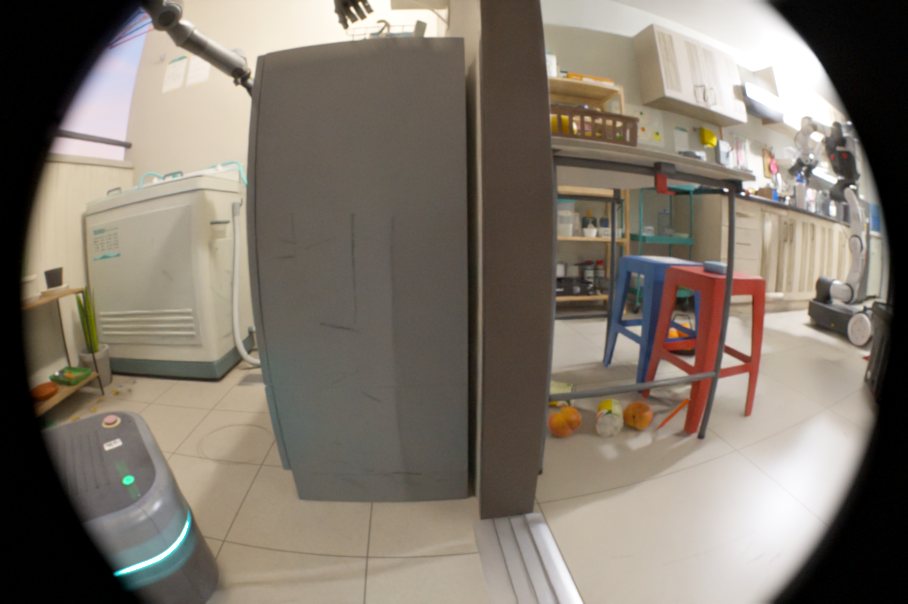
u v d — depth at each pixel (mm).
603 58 2315
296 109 590
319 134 606
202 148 1547
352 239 651
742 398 1109
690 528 591
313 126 601
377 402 716
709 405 894
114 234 1144
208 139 1542
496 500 700
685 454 860
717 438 902
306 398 699
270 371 681
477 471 770
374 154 625
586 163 725
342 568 561
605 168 734
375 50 582
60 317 967
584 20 2233
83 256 1151
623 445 952
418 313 690
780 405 999
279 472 838
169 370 1296
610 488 779
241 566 512
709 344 914
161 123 1470
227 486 745
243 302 1624
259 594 457
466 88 735
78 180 1036
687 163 695
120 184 1399
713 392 884
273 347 673
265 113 583
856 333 1411
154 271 1207
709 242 2219
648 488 754
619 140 695
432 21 1550
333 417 713
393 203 646
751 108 2347
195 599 352
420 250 668
